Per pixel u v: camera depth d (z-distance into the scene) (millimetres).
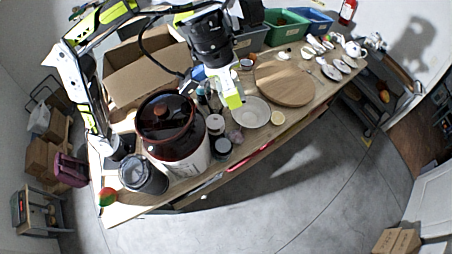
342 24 1258
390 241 617
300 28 820
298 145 1435
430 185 622
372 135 1439
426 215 447
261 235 1039
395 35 795
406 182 1031
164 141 277
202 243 1019
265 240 1014
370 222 927
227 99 221
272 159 1376
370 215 966
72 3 922
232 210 1160
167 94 338
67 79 177
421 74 673
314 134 1490
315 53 762
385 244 648
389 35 868
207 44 206
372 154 1311
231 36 226
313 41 879
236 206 1176
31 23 624
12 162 629
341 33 1458
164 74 559
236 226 1090
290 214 1110
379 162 1247
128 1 121
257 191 1234
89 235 947
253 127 558
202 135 355
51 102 1535
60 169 912
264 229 1063
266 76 667
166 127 291
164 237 1034
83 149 1450
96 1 1137
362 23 1108
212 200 1208
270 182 1268
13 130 752
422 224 432
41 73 1174
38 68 1091
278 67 703
